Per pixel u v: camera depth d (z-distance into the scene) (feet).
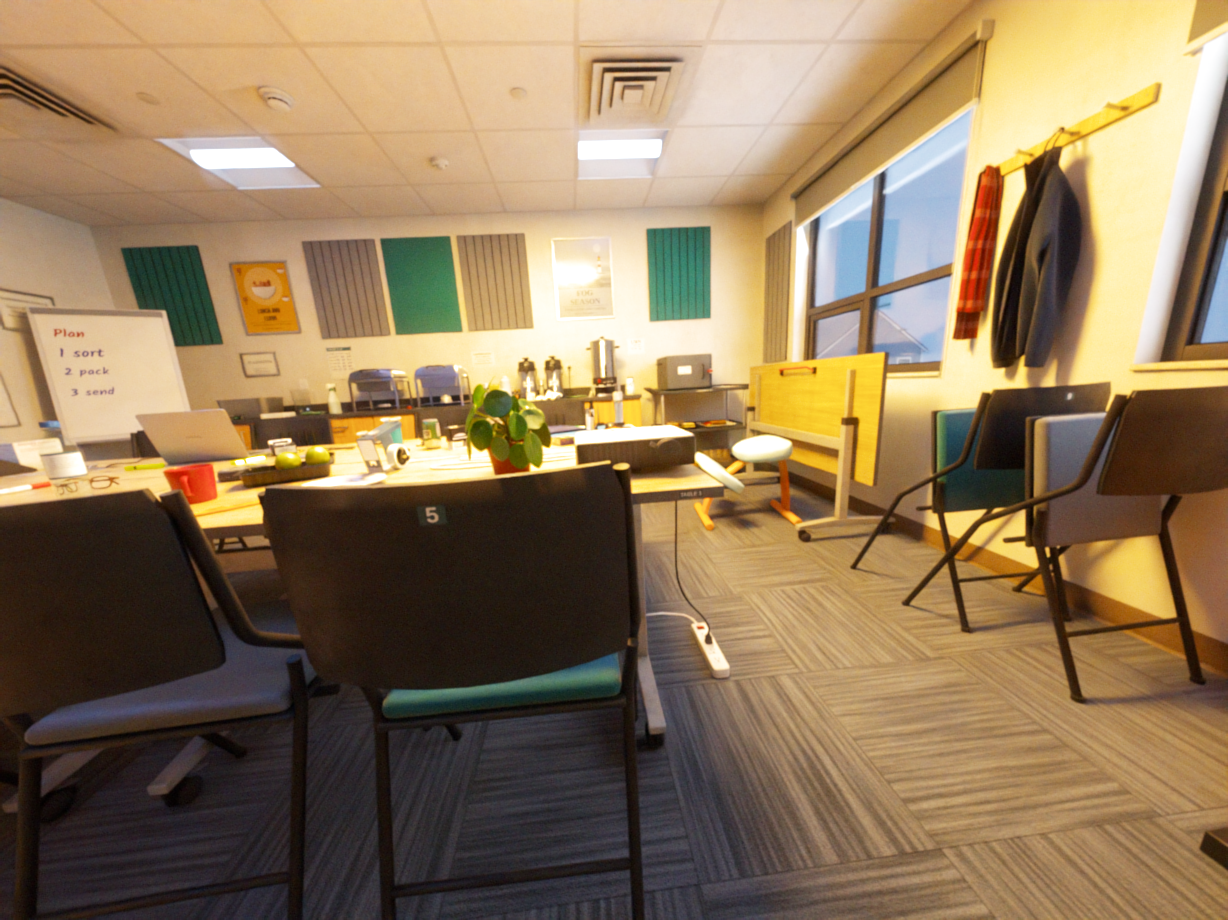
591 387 12.192
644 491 2.666
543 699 2.178
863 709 3.707
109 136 7.200
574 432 6.195
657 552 7.378
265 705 2.226
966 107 5.740
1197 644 3.982
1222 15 3.528
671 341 12.444
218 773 3.468
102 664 1.651
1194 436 3.117
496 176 9.383
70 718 2.166
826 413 7.887
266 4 5.016
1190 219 4.003
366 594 1.502
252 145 8.015
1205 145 3.860
